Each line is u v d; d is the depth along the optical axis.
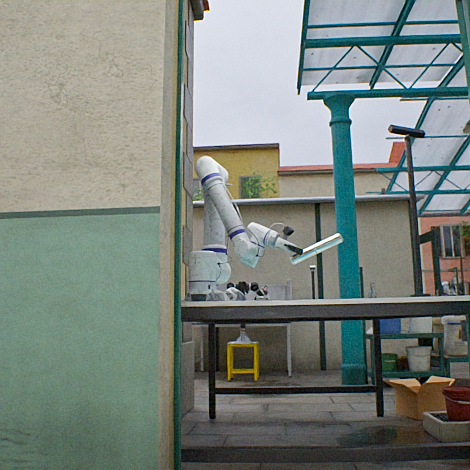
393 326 5.109
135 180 1.355
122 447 1.229
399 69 6.721
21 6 1.494
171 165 1.491
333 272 7.404
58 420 1.255
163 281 1.347
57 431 1.250
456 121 8.387
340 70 6.754
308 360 7.207
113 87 1.412
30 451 1.246
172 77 1.532
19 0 1.499
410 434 2.863
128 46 1.432
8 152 1.405
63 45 1.453
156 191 1.344
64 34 1.460
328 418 3.458
